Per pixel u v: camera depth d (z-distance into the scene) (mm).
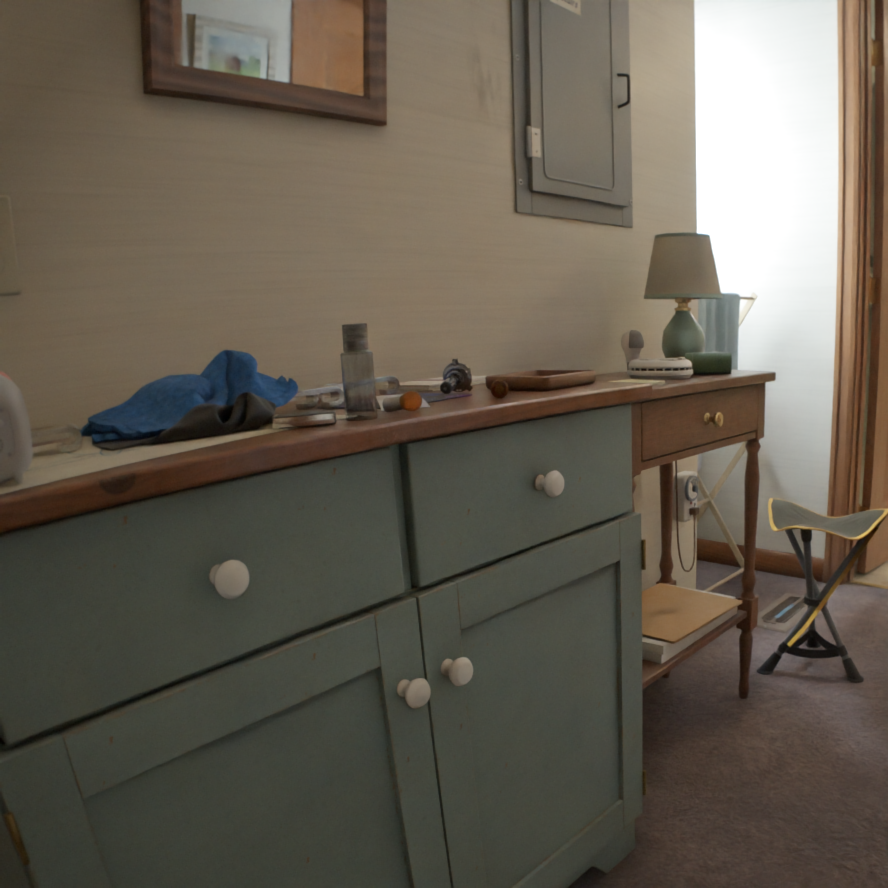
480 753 1015
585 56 1494
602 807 1292
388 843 902
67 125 791
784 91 2425
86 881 592
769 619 2499
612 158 1629
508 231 1443
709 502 2947
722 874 1353
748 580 1890
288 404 1053
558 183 1506
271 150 1020
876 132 2408
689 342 1714
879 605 2608
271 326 1086
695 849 1425
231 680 692
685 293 1643
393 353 1281
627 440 1167
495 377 1095
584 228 1623
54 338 839
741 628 1933
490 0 1280
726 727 1859
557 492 1002
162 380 821
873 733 1803
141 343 932
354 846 858
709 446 1598
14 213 768
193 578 651
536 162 1444
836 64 2300
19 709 538
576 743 1196
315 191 1095
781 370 2733
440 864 972
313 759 794
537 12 1359
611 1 1520
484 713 1009
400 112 1185
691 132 1893
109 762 601
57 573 551
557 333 1615
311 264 1119
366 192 1169
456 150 1299
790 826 1479
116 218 868
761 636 2382
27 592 533
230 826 719
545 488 993
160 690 648
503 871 1097
